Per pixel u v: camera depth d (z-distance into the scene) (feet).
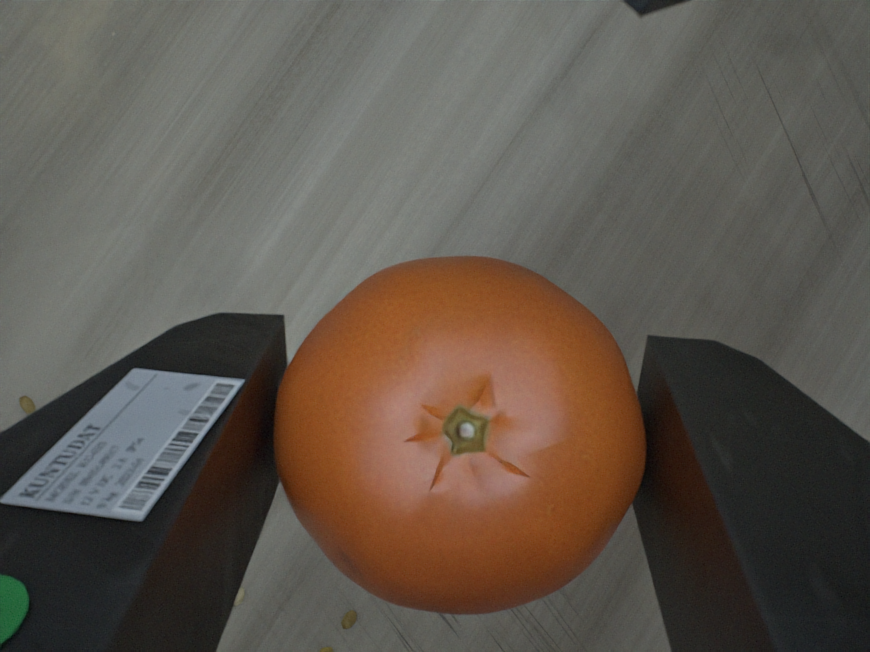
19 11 0.978
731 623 0.239
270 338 0.351
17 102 0.963
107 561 0.226
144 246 0.939
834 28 0.965
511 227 0.938
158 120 0.959
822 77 0.958
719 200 0.939
